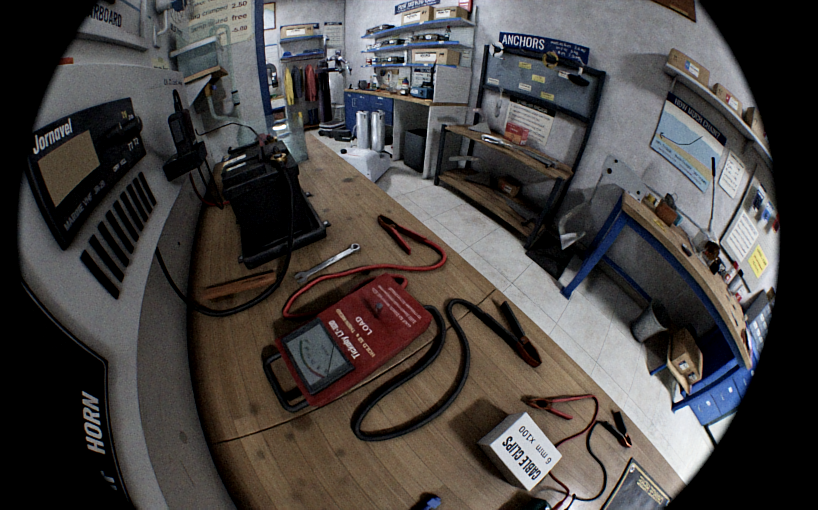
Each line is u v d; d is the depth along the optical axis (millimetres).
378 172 2345
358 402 225
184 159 211
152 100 139
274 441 164
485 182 2191
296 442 170
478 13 1365
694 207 523
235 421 168
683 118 397
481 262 1549
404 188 2293
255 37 605
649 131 727
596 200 1372
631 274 1190
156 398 94
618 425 130
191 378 191
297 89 3290
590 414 168
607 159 935
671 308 783
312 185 620
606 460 92
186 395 154
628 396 601
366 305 295
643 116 721
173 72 193
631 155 949
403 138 2708
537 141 1669
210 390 189
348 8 2832
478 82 1879
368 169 2087
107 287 56
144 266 118
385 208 538
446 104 1973
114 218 78
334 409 214
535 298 1299
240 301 318
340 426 197
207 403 172
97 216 55
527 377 242
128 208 102
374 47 2669
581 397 191
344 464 158
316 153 822
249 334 276
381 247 438
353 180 643
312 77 3267
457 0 1413
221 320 283
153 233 150
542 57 1170
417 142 2388
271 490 105
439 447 180
